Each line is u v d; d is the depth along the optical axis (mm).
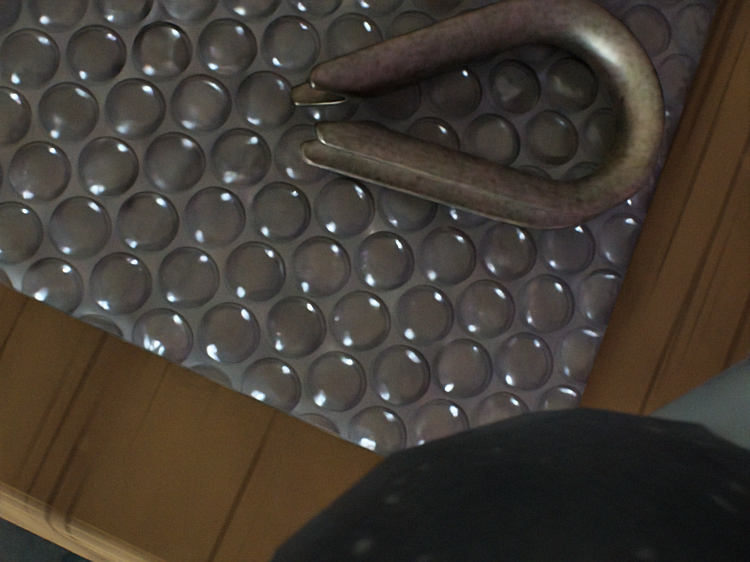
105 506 261
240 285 273
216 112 277
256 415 270
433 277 283
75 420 262
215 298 272
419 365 279
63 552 828
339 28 286
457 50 276
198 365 269
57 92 271
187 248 272
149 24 277
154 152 273
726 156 303
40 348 262
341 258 279
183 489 265
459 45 276
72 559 779
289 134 280
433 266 283
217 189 275
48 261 265
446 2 293
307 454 271
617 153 283
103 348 265
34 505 258
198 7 280
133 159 272
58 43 272
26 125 268
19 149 267
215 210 274
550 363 286
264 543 267
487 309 284
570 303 289
